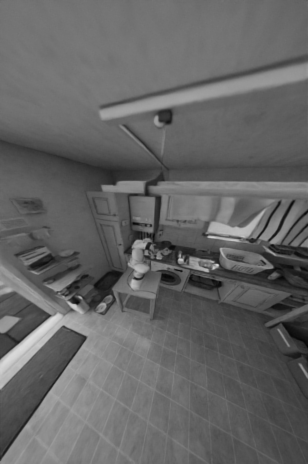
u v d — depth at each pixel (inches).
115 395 34.58
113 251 69.94
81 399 33.71
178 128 19.07
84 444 27.77
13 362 40.16
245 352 45.16
